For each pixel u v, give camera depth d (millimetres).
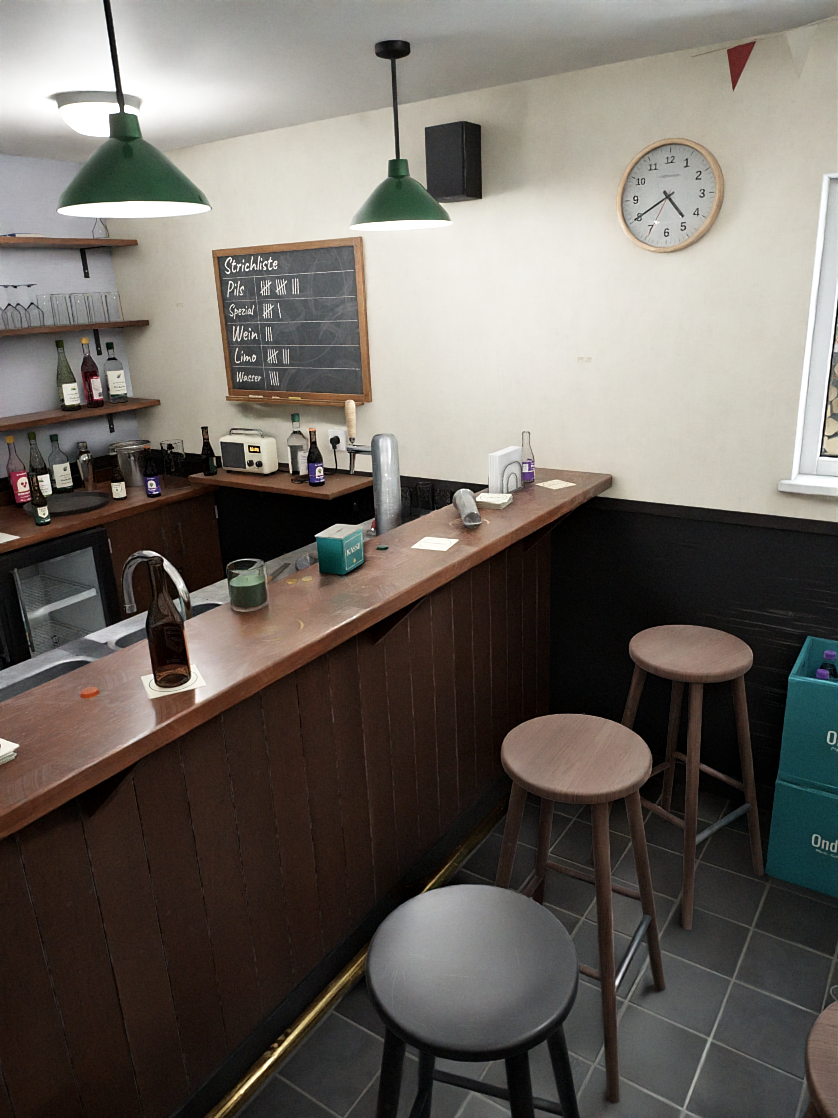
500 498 2372
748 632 2594
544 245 2601
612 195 2439
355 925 2182
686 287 2398
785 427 2357
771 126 2161
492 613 2583
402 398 3080
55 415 3430
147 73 2215
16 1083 1374
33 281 3475
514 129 2546
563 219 2542
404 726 2242
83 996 1465
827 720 2195
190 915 1660
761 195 2220
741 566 2545
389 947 1272
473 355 2858
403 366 3036
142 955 1567
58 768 1136
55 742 1204
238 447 3379
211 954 1729
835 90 2061
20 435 3527
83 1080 1492
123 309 3823
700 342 2420
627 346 2546
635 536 2714
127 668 1435
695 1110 1759
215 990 1756
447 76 2394
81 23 1793
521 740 1831
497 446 2910
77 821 1400
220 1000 1775
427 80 2430
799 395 2312
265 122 2918
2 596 2975
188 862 1633
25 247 3408
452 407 2968
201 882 1674
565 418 2733
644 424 2587
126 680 1390
